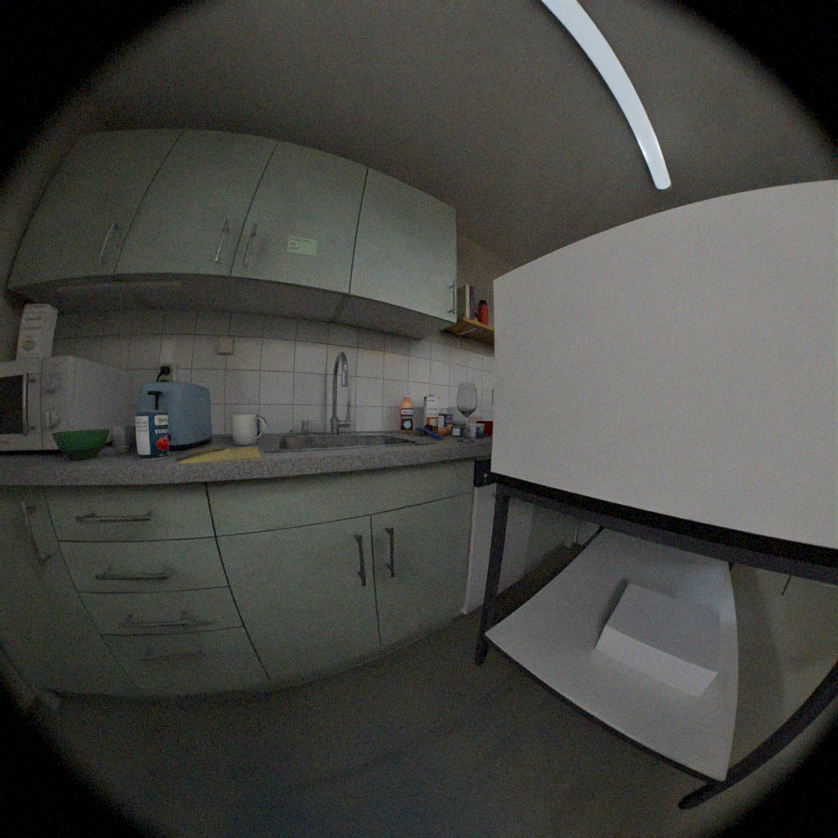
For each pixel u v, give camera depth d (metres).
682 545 0.276
